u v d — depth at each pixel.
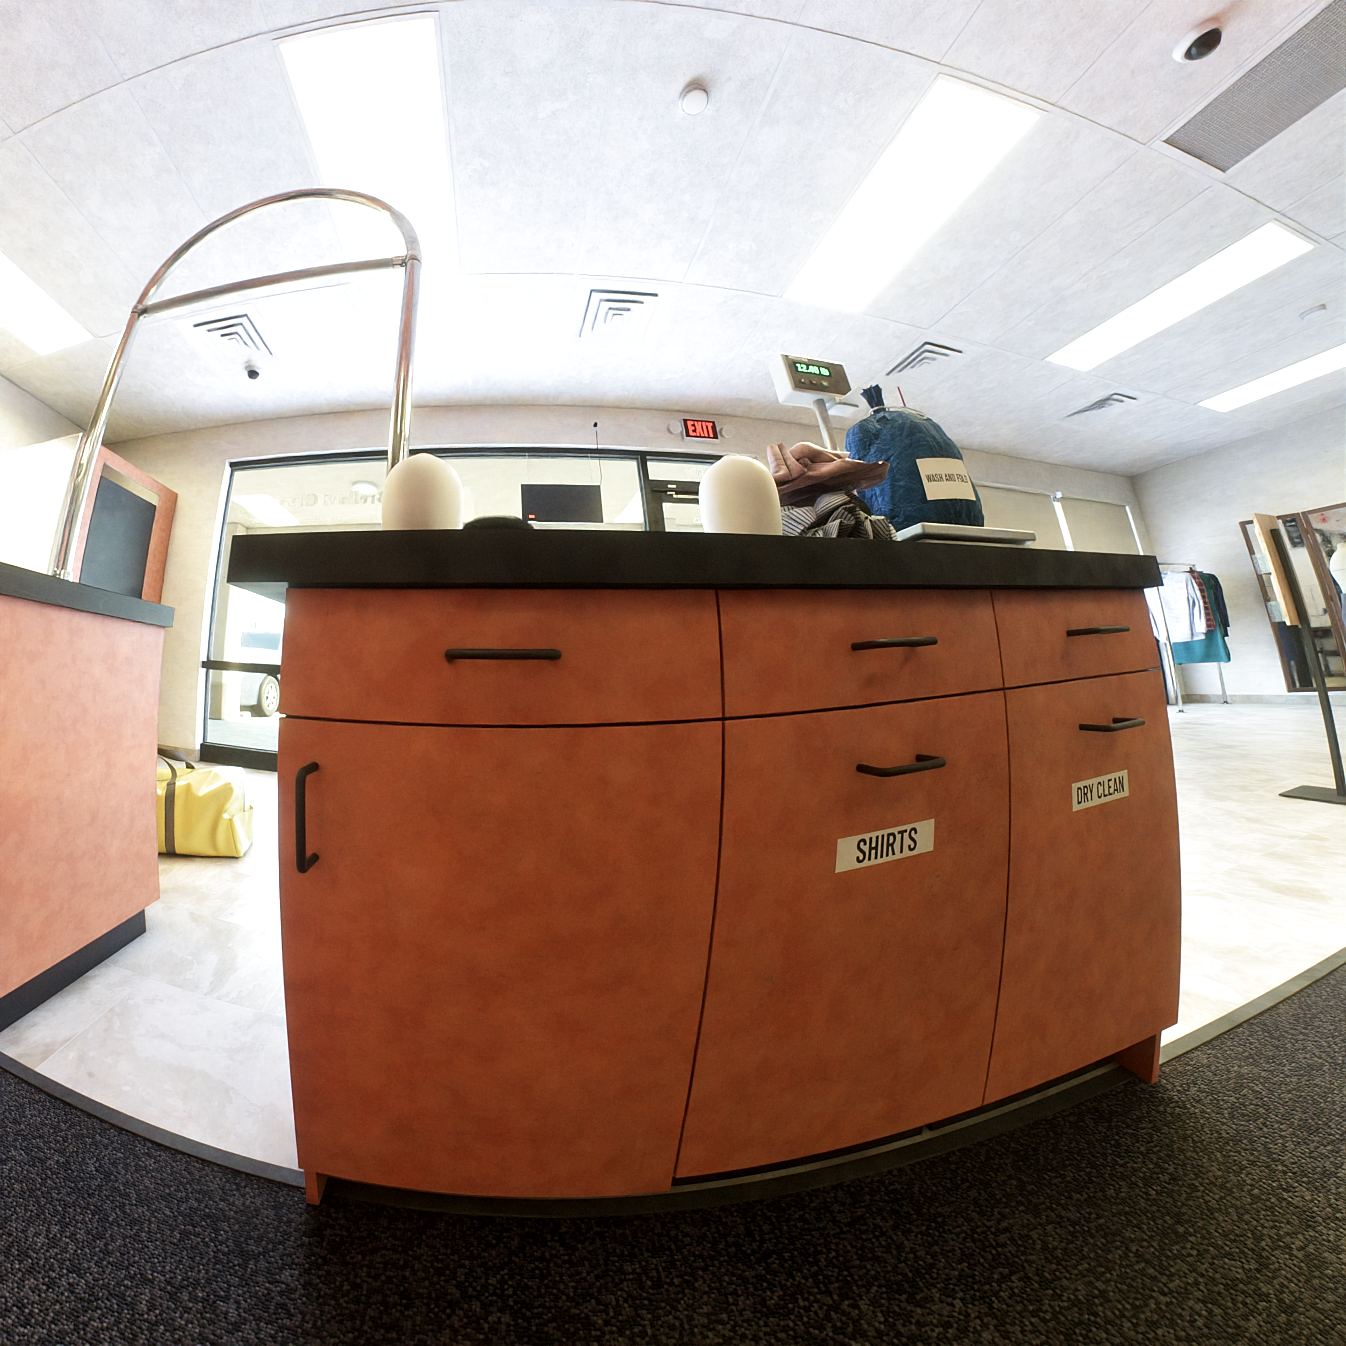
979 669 0.367
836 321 1.926
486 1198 0.333
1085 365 1.558
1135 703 0.317
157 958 0.774
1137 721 0.283
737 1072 0.307
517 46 0.953
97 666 0.819
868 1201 0.237
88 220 1.439
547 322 2.344
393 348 2.617
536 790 0.401
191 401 3.053
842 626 0.401
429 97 1.138
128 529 2.788
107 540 2.583
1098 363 1.504
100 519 2.509
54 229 1.433
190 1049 0.539
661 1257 0.242
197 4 0.760
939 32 0.605
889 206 1.198
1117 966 0.246
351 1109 0.334
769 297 1.886
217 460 3.375
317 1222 0.292
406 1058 0.346
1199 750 1.073
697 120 1.110
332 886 0.395
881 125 0.920
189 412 3.200
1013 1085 0.239
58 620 0.718
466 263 1.948
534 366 2.761
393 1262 0.255
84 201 1.342
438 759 0.415
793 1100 0.288
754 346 2.286
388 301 2.214
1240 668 1.600
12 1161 0.265
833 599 0.408
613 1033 0.336
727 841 0.370
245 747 2.974
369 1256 0.260
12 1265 0.171
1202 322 0.981
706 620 0.418
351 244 1.816
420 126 1.250
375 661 0.439
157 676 1.024
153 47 0.850
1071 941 0.270
